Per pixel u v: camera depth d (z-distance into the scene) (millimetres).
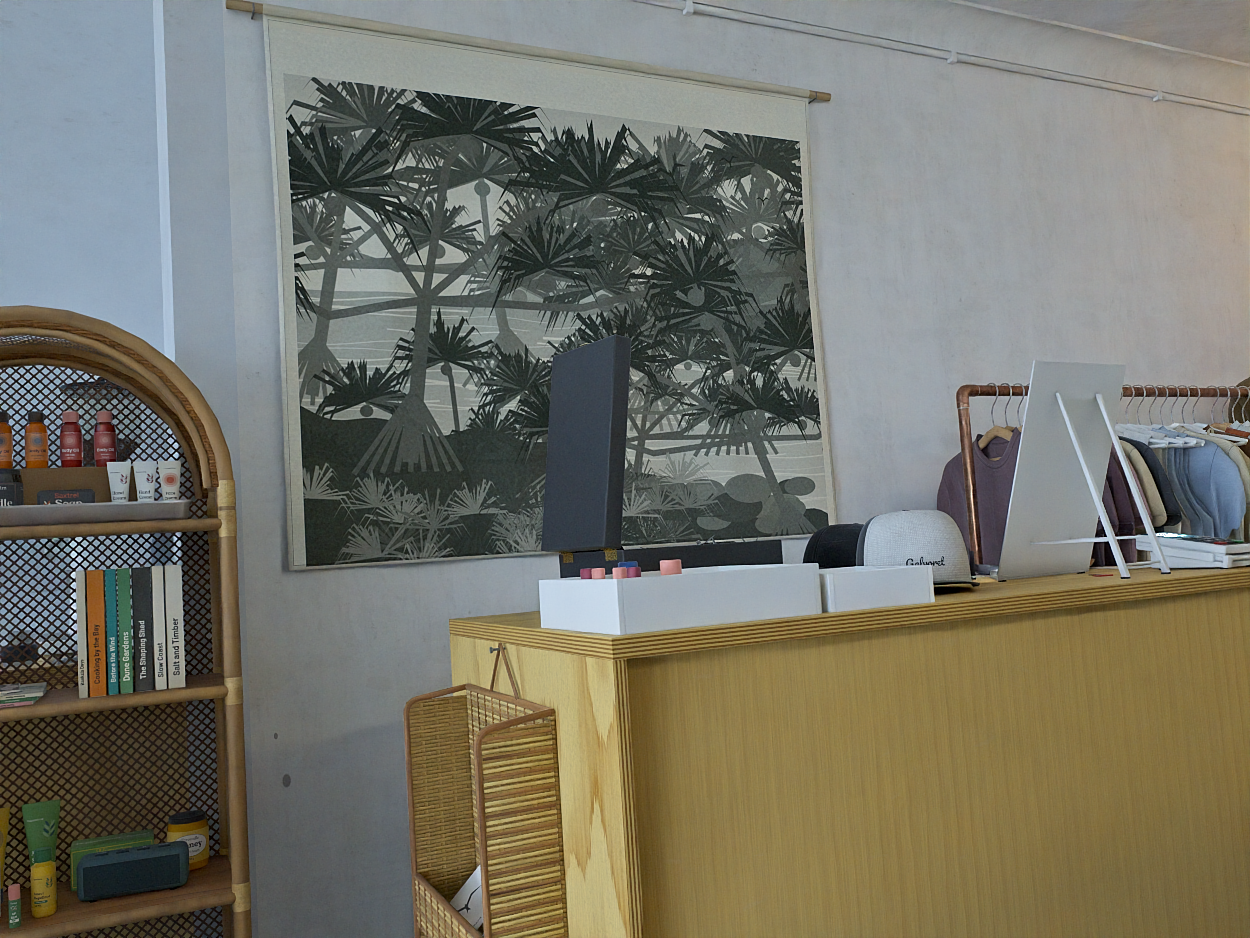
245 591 2193
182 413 1883
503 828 1249
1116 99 3519
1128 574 1592
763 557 1669
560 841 1279
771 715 1241
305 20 2339
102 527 1806
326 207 2321
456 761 1589
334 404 2293
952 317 3112
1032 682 1422
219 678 1997
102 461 1999
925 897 1312
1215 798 1556
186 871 1886
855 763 1285
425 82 2445
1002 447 2656
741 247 2784
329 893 2208
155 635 1866
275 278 2280
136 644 1855
